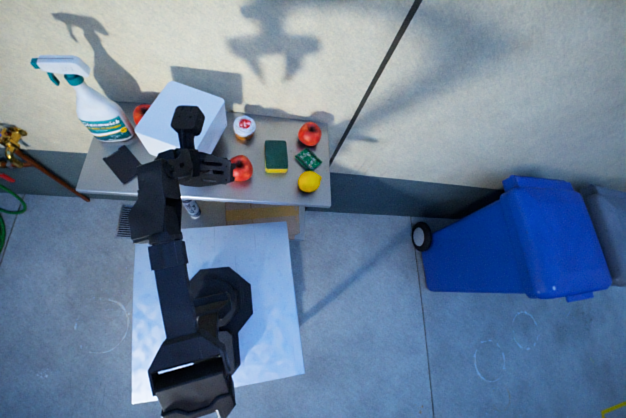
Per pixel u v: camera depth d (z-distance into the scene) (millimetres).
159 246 351
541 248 975
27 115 766
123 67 637
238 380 691
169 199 372
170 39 576
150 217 352
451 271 1488
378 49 629
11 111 741
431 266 1683
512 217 1081
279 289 803
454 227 1473
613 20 523
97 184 651
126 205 1470
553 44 595
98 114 596
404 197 1561
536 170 1254
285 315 781
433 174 1284
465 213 1886
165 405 317
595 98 767
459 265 1423
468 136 982
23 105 723
